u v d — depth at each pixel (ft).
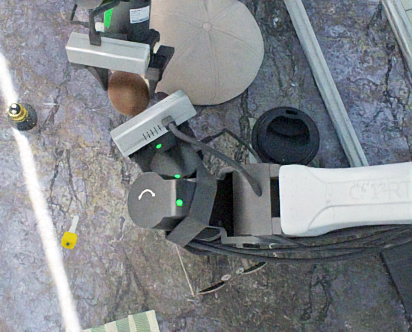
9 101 2.887
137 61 1.885
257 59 2.642
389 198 1.425
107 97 2.874
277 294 2.636
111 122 2.844
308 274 2.651
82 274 2.685
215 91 2.637
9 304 2.668
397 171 1.429
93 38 1.875
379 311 2.607
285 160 2.323
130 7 2.037
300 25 2.851
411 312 2.520
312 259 1.803
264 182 1.662
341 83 2.847
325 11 2.934
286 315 2.615
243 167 1.772
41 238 2.729
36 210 2.760
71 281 2.680
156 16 2.585
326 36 2.904
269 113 2.409
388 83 2.839
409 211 1.396
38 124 2.855
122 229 2.725
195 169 1.783
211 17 2.544
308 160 2.359
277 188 1.685
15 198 2.776
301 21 2.859
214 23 2.539
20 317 2.653
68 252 2.710
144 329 2.601
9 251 2.721
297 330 2.600
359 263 2.655
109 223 2.734
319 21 2.923
